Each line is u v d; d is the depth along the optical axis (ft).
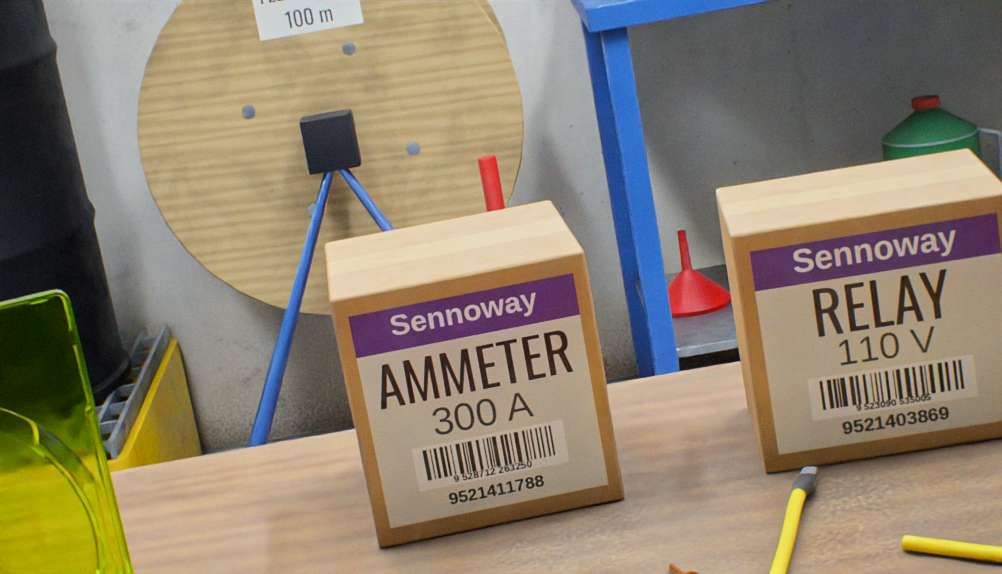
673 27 12.322
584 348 3.098
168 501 3.528
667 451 3.345
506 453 3.124
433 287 3.048
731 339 10.886
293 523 3.317
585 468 3.145
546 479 3.142
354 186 10.084
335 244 3.386
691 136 12.498
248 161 10.279
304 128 9.985
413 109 10.250
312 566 3.121
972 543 2.789
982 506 2.906
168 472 3.682
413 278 3.071
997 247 3.061
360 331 3.051
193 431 12.541
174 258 12.546
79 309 11.047
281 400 12.808
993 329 3.095
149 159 10.254
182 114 10.203
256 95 10.196
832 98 12.477
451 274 3.055
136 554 3.303
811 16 12.343
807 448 3.153
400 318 3.053
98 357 11.189
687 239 12.663
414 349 3.067
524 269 3.057
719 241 12.675
